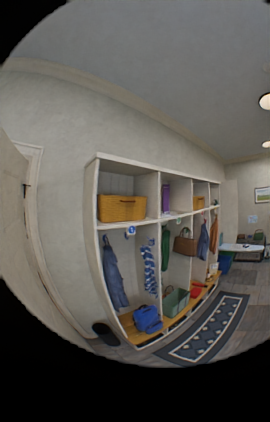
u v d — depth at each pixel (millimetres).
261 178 2822
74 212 703
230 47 530
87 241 621
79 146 800
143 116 1371
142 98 1254
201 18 319
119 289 633
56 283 363
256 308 564
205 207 1594
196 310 938
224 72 821
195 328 563
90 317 364
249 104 1188
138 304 811
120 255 887
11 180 237
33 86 388
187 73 903
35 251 352
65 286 411
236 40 439
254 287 1107
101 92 950
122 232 945
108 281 606
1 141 113
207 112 1494
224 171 3651
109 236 847
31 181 466
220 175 3248
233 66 723
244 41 418
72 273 522
